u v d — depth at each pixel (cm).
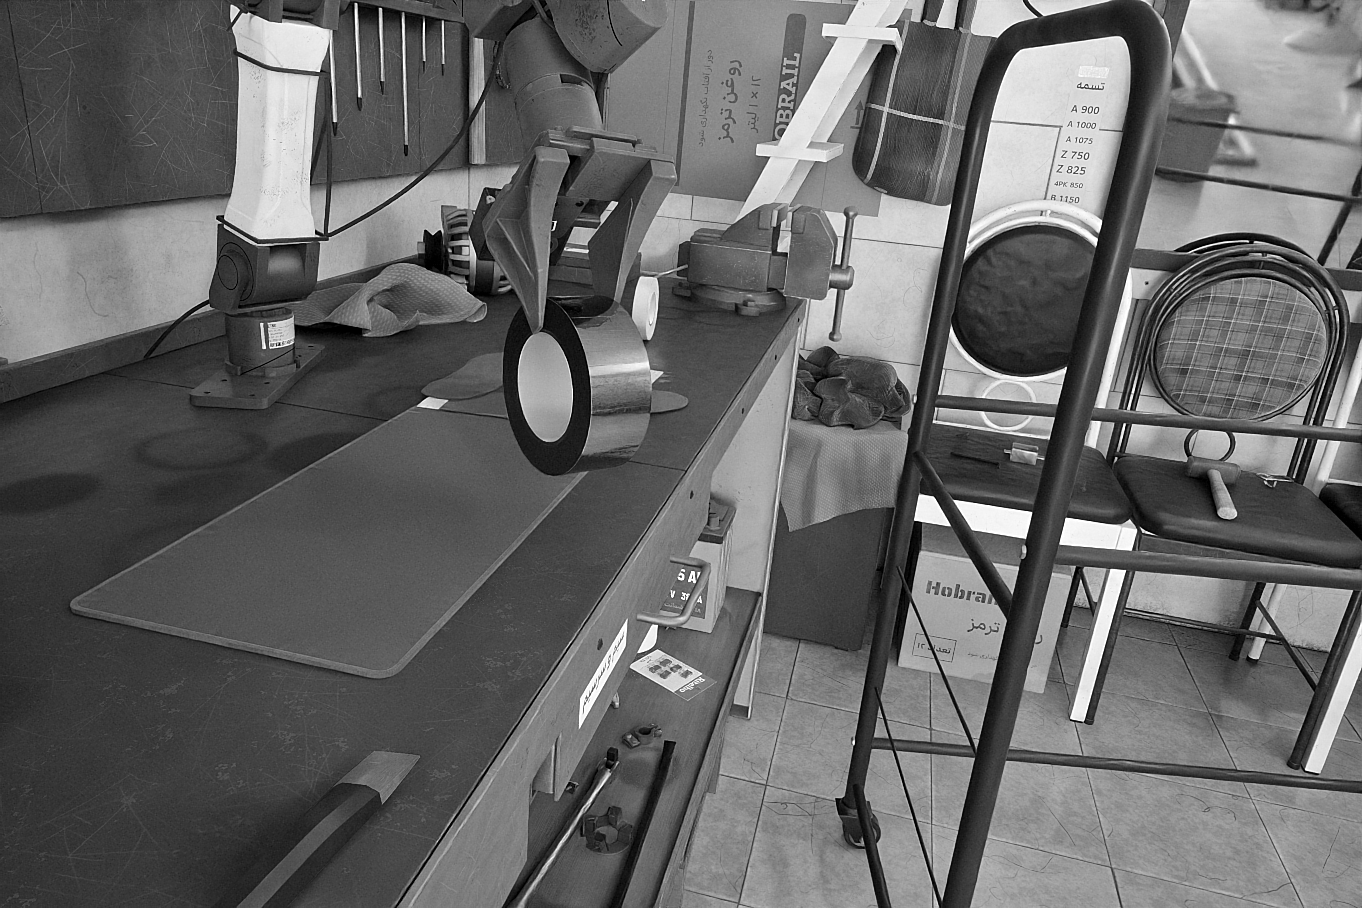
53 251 90.2
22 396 86.9
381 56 125.8
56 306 91.5
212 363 101.0
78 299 93.7
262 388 91.5
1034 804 176.3
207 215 108.8
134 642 53.0
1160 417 134.0
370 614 56.9
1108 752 192.9
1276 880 164.1
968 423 240.8
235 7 80.6
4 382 84.9
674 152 235.1
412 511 70.6
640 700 150.4
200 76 99.6
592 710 67.5
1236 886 161.9
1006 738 95.8
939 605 208.5
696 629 171.1
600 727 143.3
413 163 143.7
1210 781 187.2
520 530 69.1
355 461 78.6
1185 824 175.0
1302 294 199.2
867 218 230.3
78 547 62.4
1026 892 156.3
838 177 227.9
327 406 91.5
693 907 147.4
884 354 240.1
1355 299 206.4
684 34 225.6
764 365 121.3
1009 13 209.3
